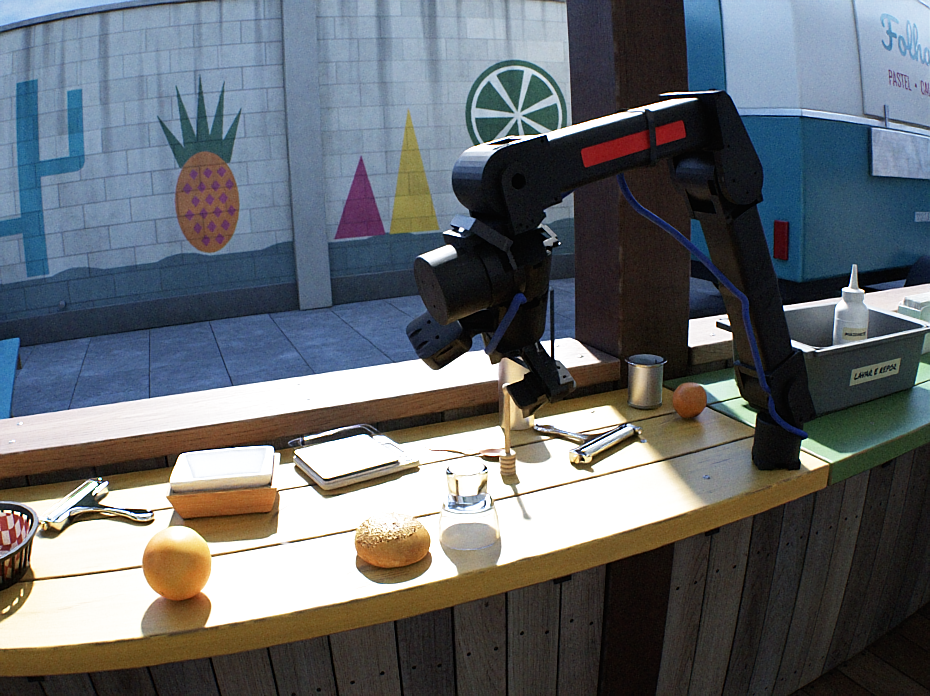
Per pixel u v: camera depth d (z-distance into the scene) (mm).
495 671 1246
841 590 1614
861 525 1575
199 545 643
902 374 1068
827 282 4292
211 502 795
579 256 1244
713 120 686
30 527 704
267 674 1085
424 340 691
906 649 1709
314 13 5892
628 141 663
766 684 1591
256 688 1083
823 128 3817
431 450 980
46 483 902
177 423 959
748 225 743
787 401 808
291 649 1090
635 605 1318
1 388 2991
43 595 634
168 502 845
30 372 4912
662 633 1367
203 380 4609
